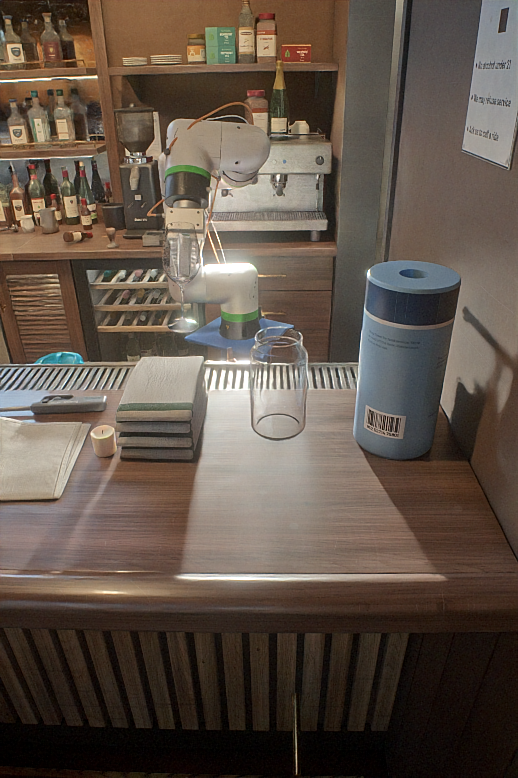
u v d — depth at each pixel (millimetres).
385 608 610
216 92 2712
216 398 1024
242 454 874
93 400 985
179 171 1167
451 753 914
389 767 1397
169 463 856
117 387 1074
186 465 851
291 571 667
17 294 2623
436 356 769
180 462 858
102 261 2531
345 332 2647
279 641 1205
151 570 671
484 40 756
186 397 846
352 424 943
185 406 823
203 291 1865
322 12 2526
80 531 730
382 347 774
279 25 2558
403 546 699
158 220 2706
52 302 2643
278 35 2579
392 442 838
